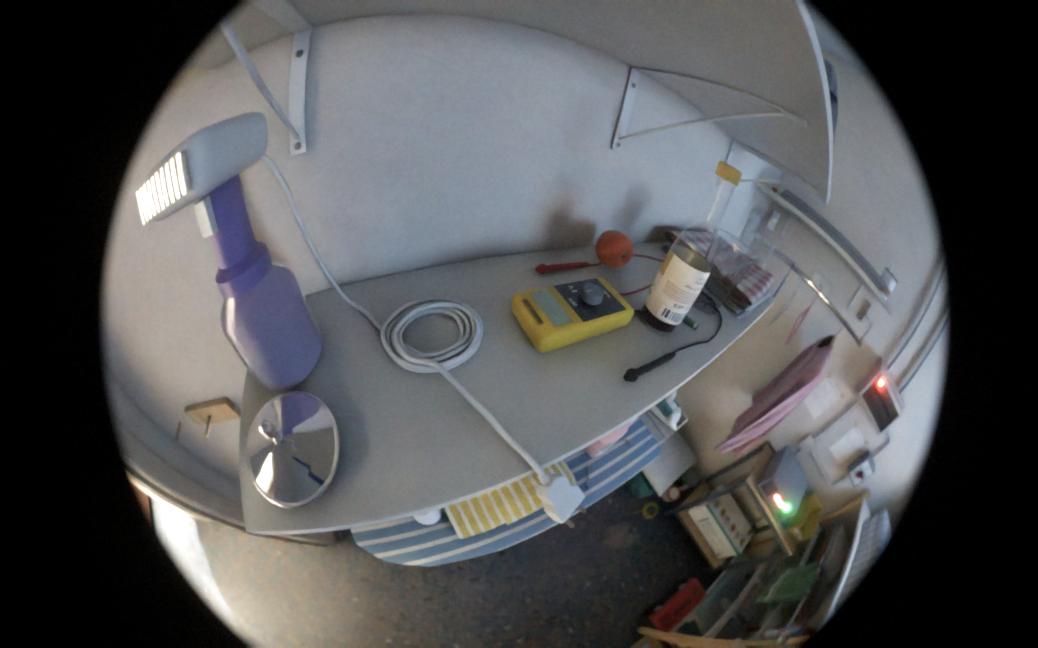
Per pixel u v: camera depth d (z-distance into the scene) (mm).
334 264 294
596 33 166
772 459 859
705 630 538
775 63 59
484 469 196
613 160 382
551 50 216
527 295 309
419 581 916
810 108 75
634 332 342
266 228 206
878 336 381
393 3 92
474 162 299
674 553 1143
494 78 226
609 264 427
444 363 250
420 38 155
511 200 363
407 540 539
